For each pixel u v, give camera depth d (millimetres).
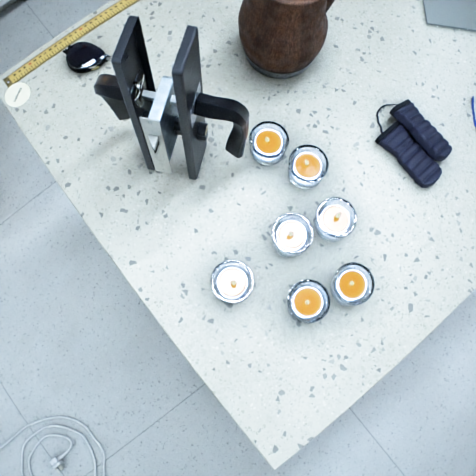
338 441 1513
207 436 1514
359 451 1505
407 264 725
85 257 1644
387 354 694
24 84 790
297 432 668
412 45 817
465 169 763
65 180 751
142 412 1529
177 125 650
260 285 716
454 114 786
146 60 583
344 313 708
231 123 775
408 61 809
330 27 822
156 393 1544
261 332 701
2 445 1484
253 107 782
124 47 493
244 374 687
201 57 804
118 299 1613
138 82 596
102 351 1573
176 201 744
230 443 1510
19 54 1833
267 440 665
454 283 719
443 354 1578
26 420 1515
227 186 751
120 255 724
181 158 761
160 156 644
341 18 827
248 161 760
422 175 741
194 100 582
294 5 626
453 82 801
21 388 1539
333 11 831
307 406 677
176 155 762
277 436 667
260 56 733
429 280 720
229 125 774
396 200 749
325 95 789
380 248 731
